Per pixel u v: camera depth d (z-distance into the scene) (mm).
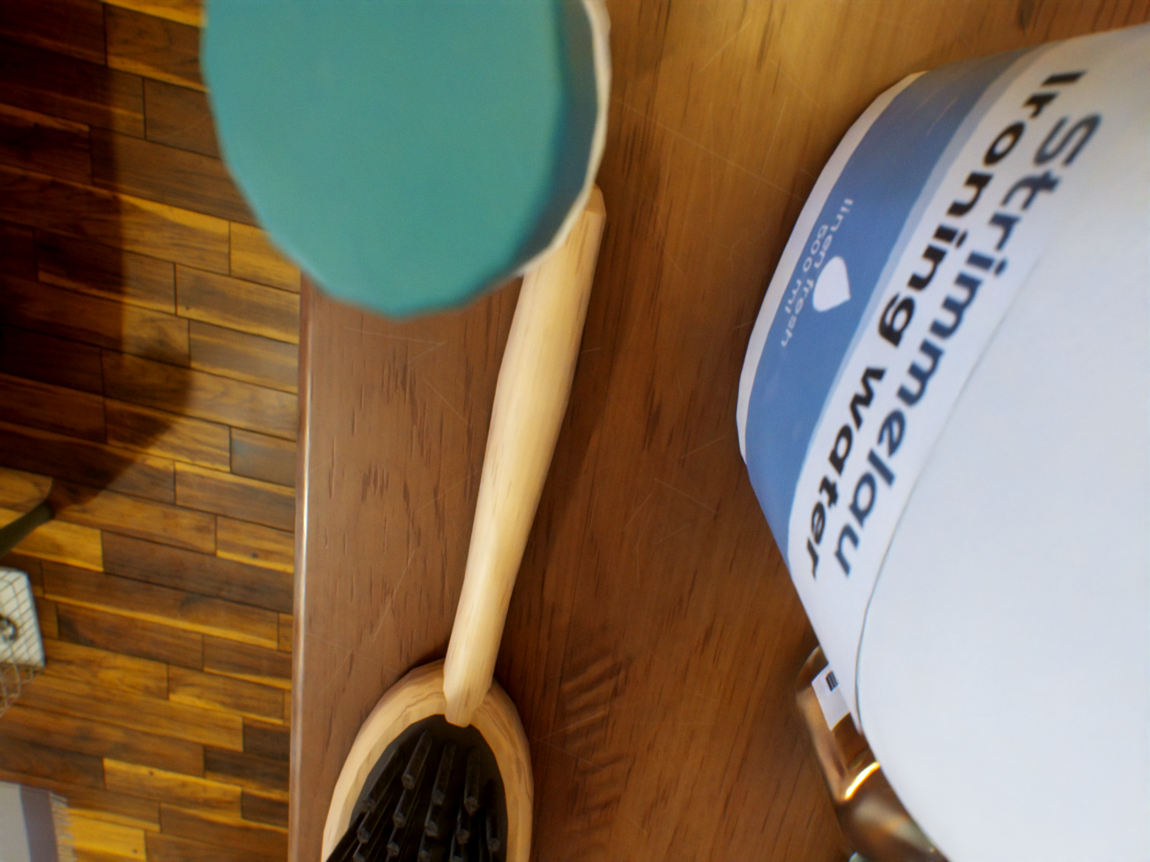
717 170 150
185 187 1004
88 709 1285
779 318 138
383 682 192
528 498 158
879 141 123
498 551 161
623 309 160
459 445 171
